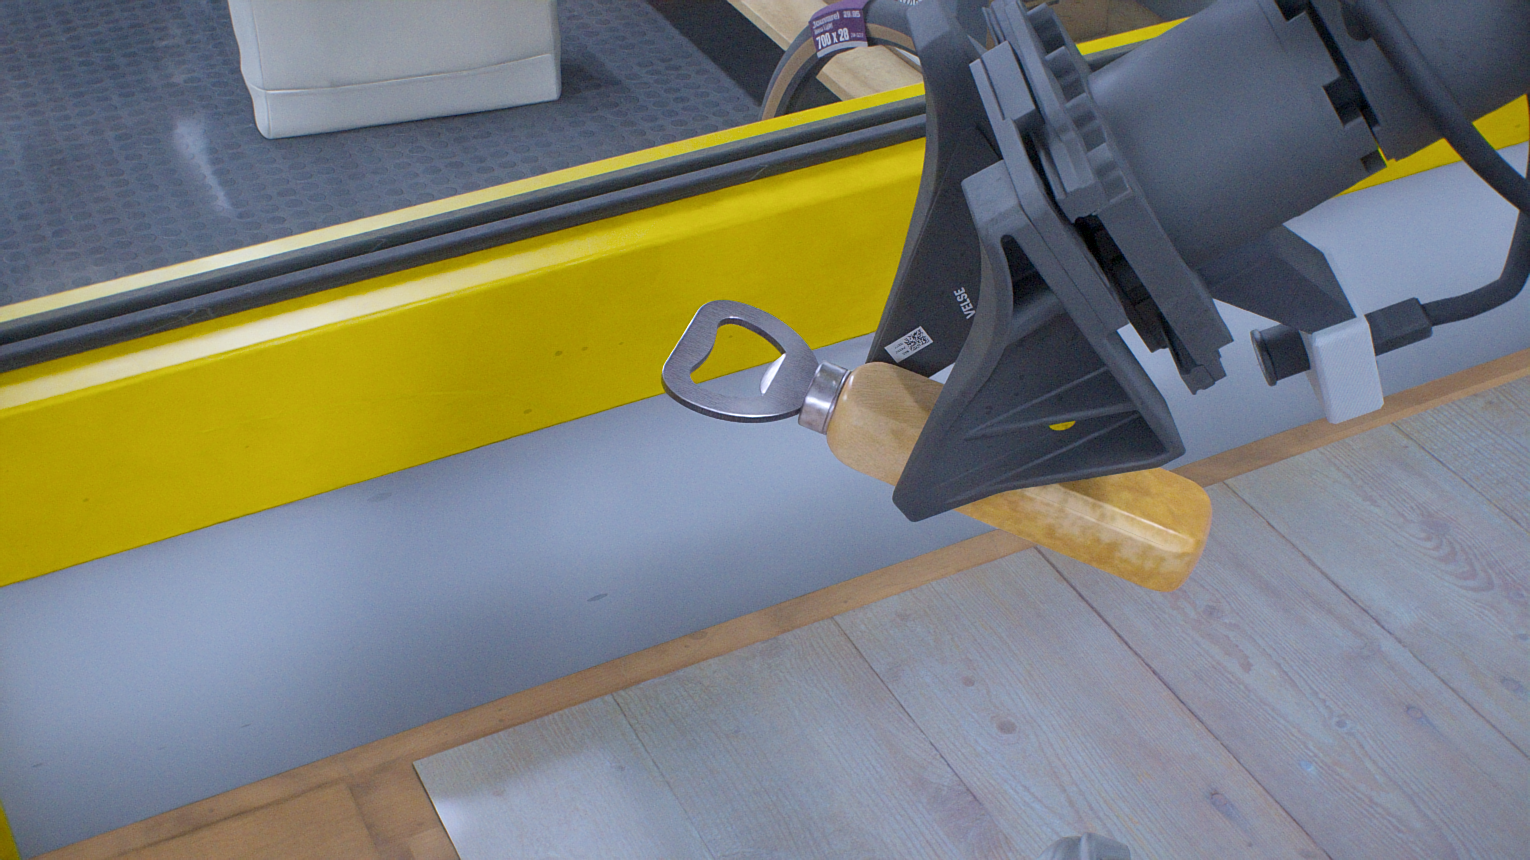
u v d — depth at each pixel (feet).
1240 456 3.101
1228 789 2.540
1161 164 1.595
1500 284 1.817
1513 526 2.953
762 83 9.832
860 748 2.602
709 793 2.541
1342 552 2.909
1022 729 2.627
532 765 2.582
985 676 2.708
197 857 2.448
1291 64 1.561
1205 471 3.071
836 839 2.478
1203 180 1.594
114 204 8.938
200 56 10.114
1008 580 2.865
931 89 1.709
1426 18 1.530
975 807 2.519
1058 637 2.768
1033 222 1.503
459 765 2.583
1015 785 2.548
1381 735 2.614
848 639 2.768
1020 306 1.601
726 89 9.784
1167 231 1.618
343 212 8.868
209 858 2.446
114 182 9.096
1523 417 3.169
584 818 2.509
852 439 1.847
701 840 2.478
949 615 2.806
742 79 9.868
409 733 2.636
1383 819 2.498
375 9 9.141
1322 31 1.595
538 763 2.585
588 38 10.246
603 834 2.487
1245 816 2.503
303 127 9.394
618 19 10.423
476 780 2.562
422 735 2.632
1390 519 2.968
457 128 9.484
